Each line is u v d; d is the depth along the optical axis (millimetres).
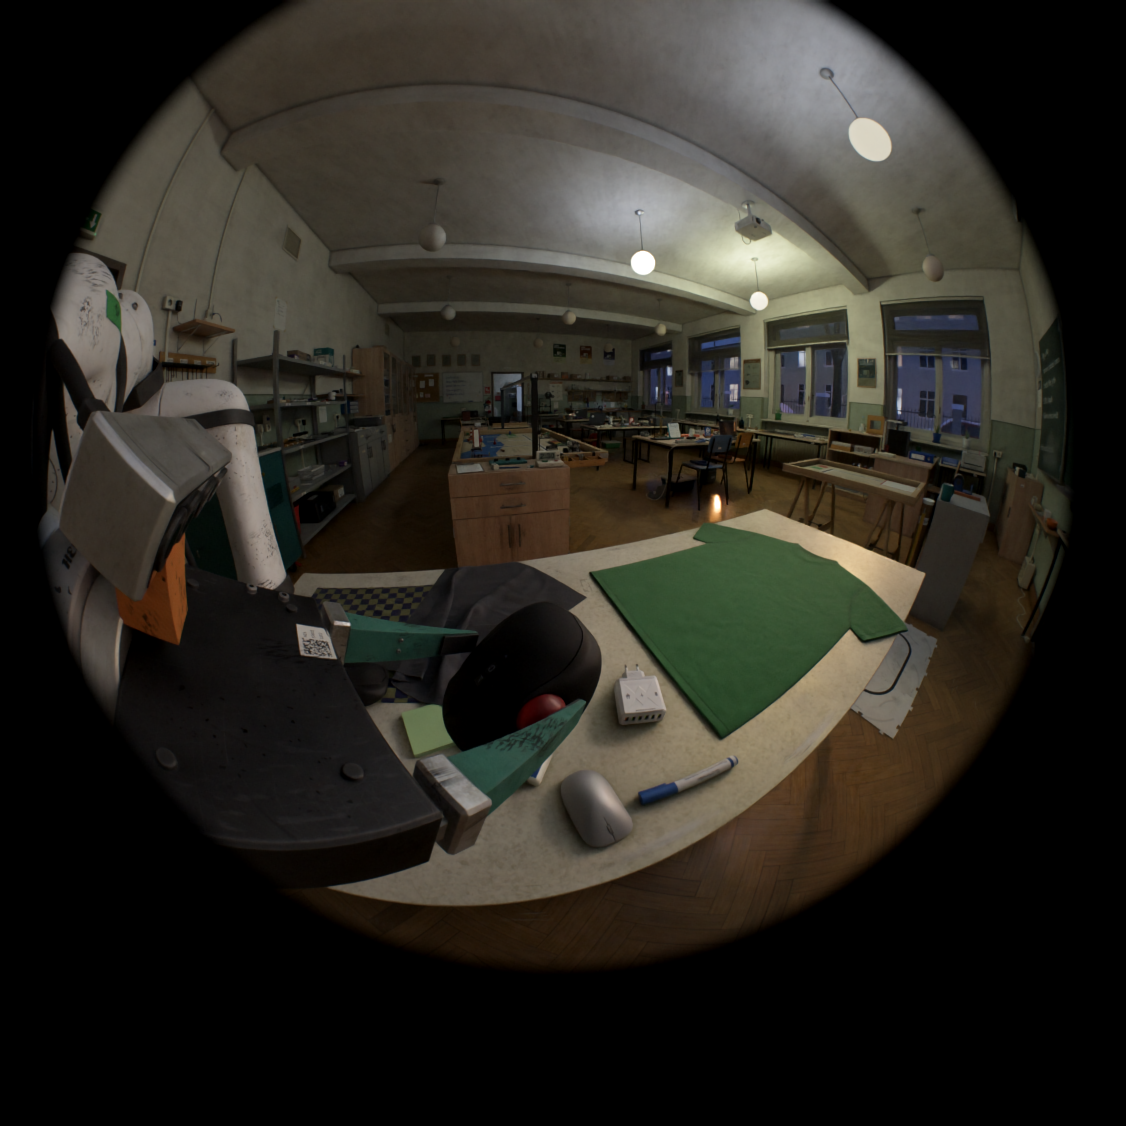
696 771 213
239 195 891
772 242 2563
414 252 3051
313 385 2731
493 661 152
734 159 1457
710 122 1140
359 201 1942
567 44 660
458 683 151
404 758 229
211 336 1080
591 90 1039
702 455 5750
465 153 1633
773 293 4088
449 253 3184
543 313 5987
